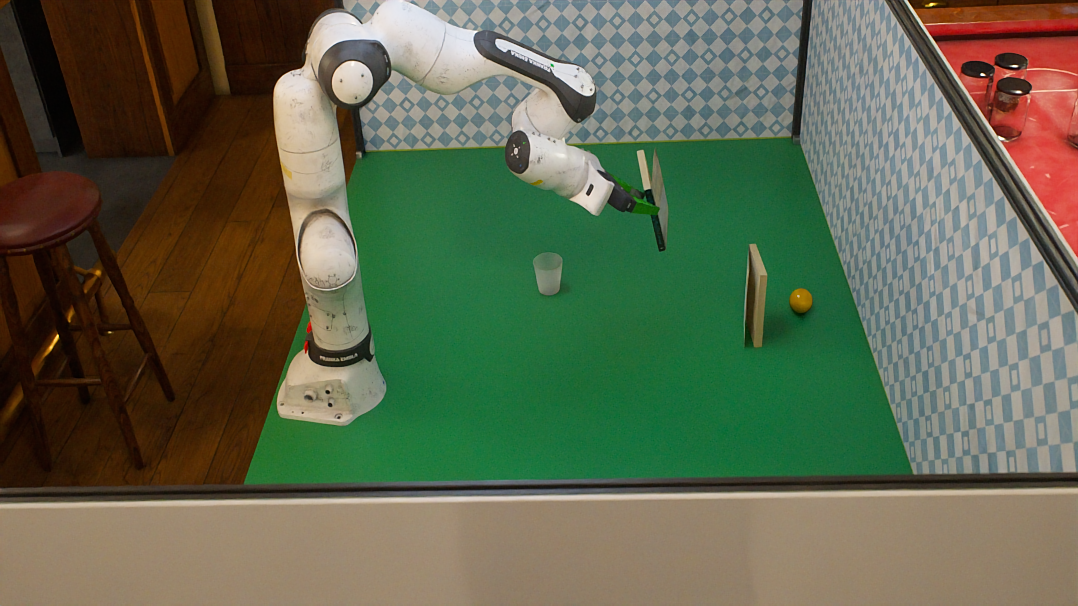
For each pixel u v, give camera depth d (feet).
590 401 6.760
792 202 8.532
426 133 9.483
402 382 7.006
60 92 15.224
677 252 8.050
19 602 3.494
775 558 3.268
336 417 6.726
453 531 3.251
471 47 5.853
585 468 6.291
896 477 3.166
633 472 6.244
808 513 3.161
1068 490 3.090
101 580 3.423
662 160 9.189
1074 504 3.106
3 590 3.464
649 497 3.153
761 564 3.284
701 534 3.223
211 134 15.575
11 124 10.795
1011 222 4.589
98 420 10.641
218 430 10.427
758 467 6.224
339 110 15.985
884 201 6.608
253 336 11.613
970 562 3.249
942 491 3.112
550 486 3.220
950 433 5.449
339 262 5.981
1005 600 3.334
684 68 9.076
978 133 4.810
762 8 8.773
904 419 6.270
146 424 10.554
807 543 3.228
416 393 6.911
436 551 3.300
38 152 15.413
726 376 6.883
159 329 11.808
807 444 6.353
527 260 8.071
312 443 6.586
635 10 8.817
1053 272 4.033
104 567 3.389
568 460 6.351
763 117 9.295
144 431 10.473
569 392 6.839
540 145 6.062
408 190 9.009
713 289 7.649
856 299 7.377
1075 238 7.517
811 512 3.158
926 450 5.857
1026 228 4.278
